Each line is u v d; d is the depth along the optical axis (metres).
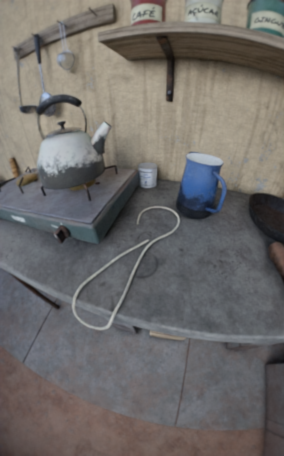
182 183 0.399
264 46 0.152
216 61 0.294
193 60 0.308
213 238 0.372
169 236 0.376
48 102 0.247
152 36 0.192
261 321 0.214
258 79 0.293
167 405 0.529
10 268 0.282
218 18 0.155
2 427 0.276
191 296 0.261
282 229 0.397
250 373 0.613
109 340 0.802
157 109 0.444
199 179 0.349
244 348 0.677
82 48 0.312
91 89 0.421
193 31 0.163
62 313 0.900
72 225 0.299
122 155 0.597
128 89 0.410
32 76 0.380
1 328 0.723
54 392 0.522
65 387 0.554
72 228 0.305
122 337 0.823
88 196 0.340
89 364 0.678
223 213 0.454
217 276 0.291
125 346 0.781
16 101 0.460
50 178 0.307
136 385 0.612
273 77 0.272
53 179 0.308
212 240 0.367
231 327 0.213
